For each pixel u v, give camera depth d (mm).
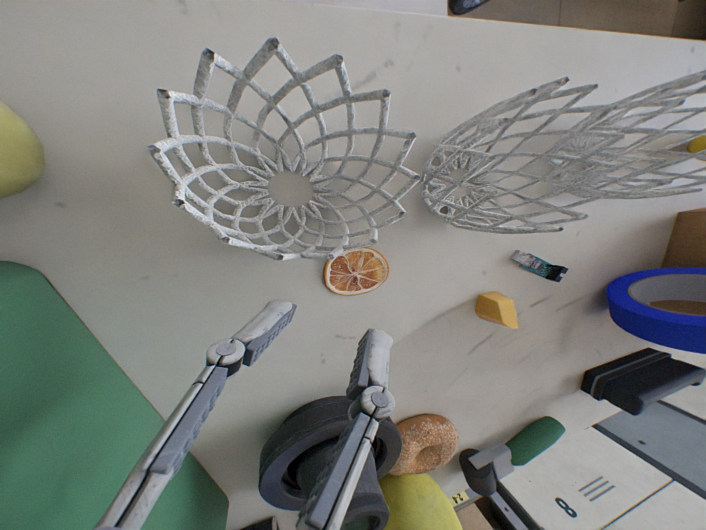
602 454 1065
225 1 117
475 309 230
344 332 194
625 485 949
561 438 372
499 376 275
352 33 136
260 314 105
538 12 986
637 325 245
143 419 149
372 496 147
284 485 175
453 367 247
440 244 197
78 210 123
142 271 139
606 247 265
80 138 115
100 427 121
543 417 326
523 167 174
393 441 190
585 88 112
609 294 270
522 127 188
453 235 198
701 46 220
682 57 217
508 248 221
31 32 102
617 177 163
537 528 876
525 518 923
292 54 131
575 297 275
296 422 174
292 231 158
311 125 143
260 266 158
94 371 129
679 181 270
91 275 132
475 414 283
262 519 228
